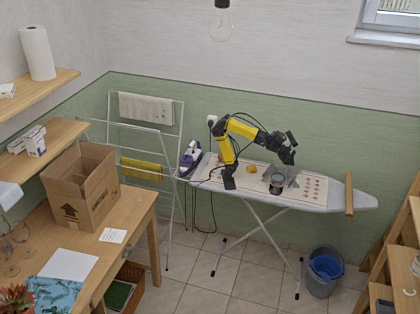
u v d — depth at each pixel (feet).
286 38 6.468
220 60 7.079
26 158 5.397
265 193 6.952
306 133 7.414
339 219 8.412
